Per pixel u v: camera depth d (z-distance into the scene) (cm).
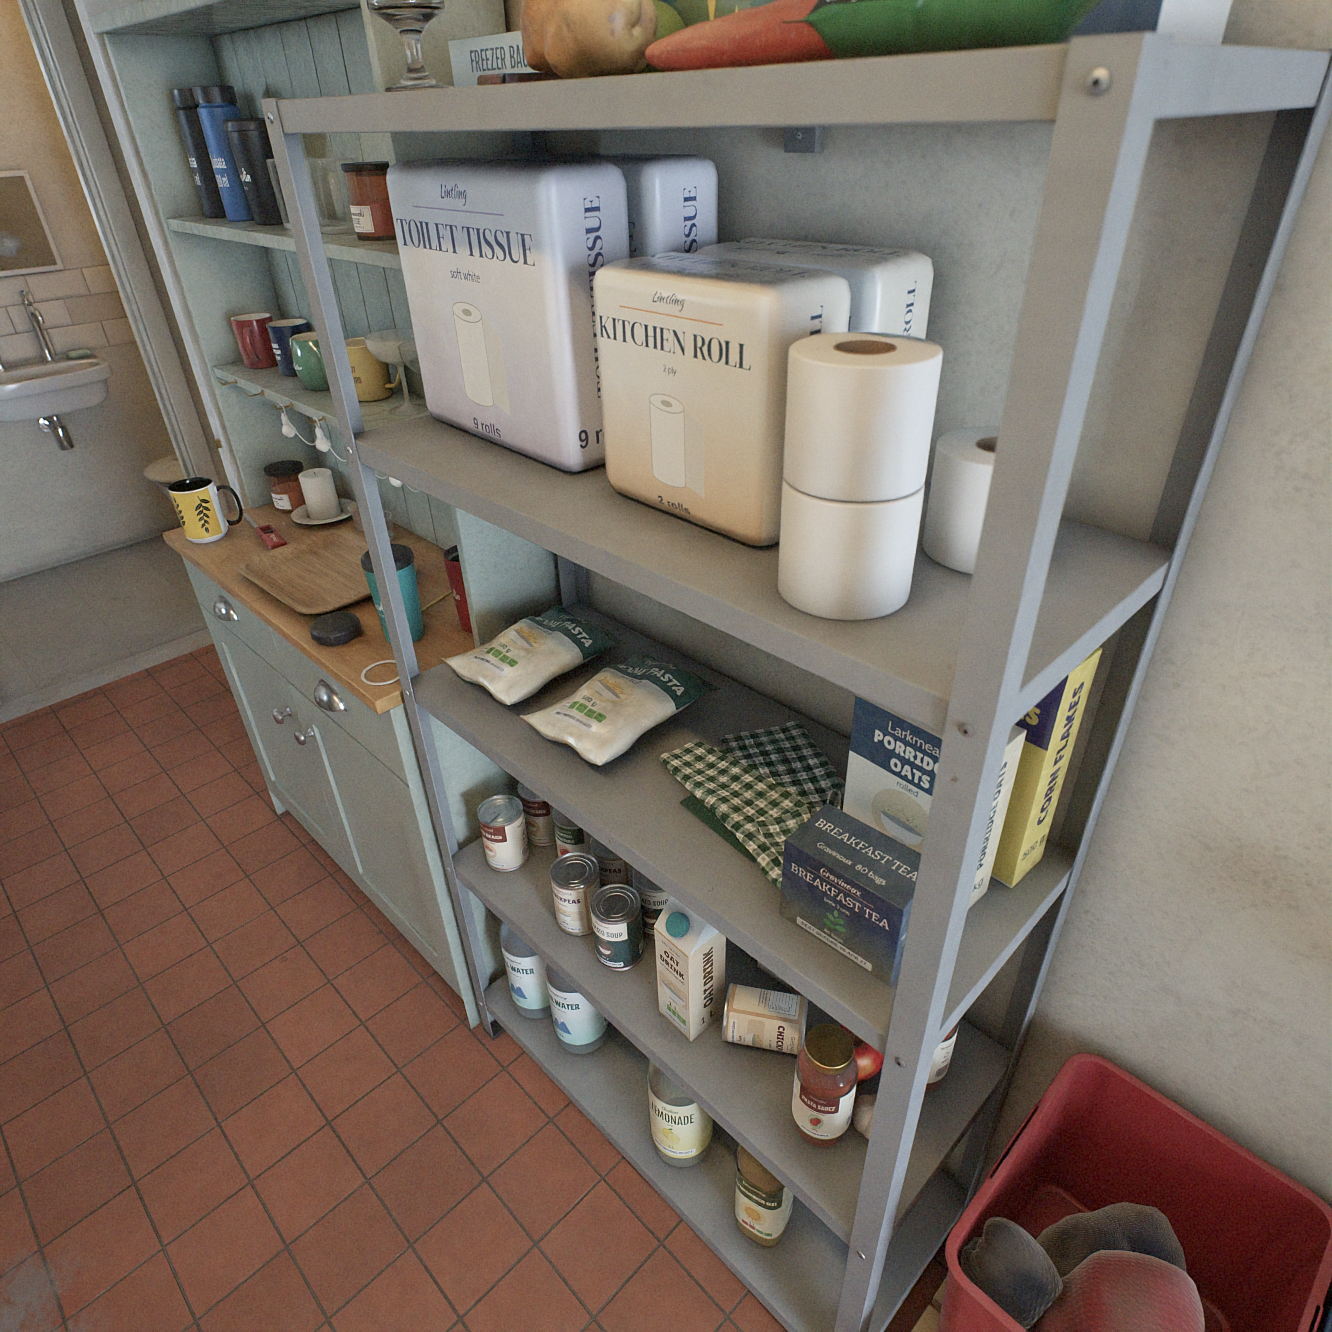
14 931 204.6
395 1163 156.7
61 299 342.5
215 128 149.8
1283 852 81.8
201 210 170.5
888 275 74.5
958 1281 85.8
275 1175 155.5
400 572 138.4
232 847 226.3
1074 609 67.8
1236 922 88.1
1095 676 88.3
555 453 94.5
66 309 344.7
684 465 79.5
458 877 150.6
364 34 127.5
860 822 86.8
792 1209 137.1
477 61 91.0
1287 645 74.4
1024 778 86.2
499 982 174.6
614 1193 151.3
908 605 69.1
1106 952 101.4
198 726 272.3
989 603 52.5
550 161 86.3
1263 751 79.4
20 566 366.5
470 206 88.5
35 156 321.7
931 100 43.5
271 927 203.4
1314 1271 86.7
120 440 375.3
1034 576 51.1
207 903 210.3
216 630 198.6
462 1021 180.9
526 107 63.9
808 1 56.4
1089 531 79.9
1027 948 108.4
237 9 124.5
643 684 116.8
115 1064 174.8
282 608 158.0
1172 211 67.7
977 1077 115.0
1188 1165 100.9
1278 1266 96.2
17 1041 179.8
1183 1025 97.8
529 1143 159.0
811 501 63.3
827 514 63.0
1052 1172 116.6
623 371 80.7
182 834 231.0
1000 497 49.2
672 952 113.6
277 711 177.9
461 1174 154.7
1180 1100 102.4
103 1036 180.3
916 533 66.2
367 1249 144.9
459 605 145.4
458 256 93.7
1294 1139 93.5
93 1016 184.4
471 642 145.9
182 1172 156.4
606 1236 145.5
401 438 108.8
